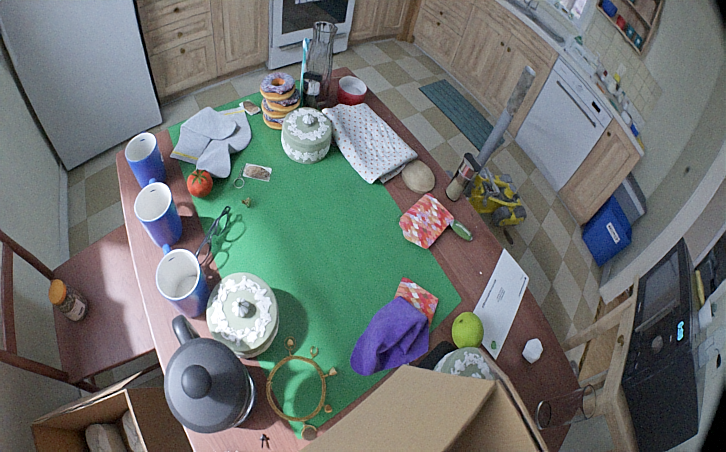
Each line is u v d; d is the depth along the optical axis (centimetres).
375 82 222.9
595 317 120.4
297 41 204.9
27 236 89.3
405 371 30.1
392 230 61.2
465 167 58.6
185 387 23.9
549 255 147.2
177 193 62.6
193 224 58.9
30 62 95.4
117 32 120.3
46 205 116.2
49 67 105.4
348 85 84.5
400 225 61.7
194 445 37.3
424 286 54.7
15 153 91.1
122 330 72.4
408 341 45.6
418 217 62.4
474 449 22.8
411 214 62.8
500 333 49.1
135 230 56.9
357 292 53.5
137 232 56.7
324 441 25.9
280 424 40.7
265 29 189.7
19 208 87.3
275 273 54.6
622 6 82.7
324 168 68.9
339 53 243.2
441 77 242.6
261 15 180.0
